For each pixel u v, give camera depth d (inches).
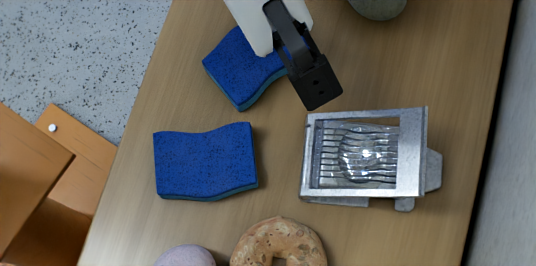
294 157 25.71
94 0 63.59
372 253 24.52
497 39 26.72
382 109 23.64
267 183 25.47
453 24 26.99
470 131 25.66
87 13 63.22
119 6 63.25
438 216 24.78
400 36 26.95
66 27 62.91
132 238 25.11
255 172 24.57
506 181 22.71
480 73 26.33
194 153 24.84
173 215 25.29
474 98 26.04
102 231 25.24
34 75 61.64
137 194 25.59
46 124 59.64
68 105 60.59
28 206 32.25
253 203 25.28
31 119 60.38
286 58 17.96
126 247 25.02
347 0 27.52
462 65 26.46
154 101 26.65
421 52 26.70
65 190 57.78
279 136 25.98
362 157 24.55
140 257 24.89
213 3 27.78
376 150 24.27
